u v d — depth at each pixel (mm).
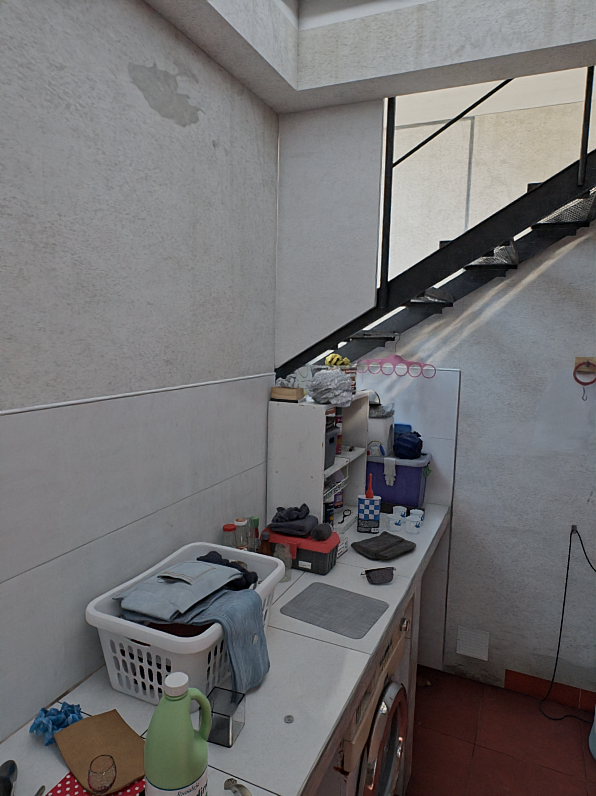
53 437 1223
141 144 1423
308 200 2101
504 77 1760
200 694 939
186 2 1397
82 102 1237
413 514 2494
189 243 1645
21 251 1121
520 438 2626
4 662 1147
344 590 1863
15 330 1121
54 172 1181
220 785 1060
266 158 2047
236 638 1274
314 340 2150
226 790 1049
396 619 1739
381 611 1730
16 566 1157
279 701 1303
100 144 1295
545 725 2522
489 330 2636
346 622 1659
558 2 1547
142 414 1495
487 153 2560
